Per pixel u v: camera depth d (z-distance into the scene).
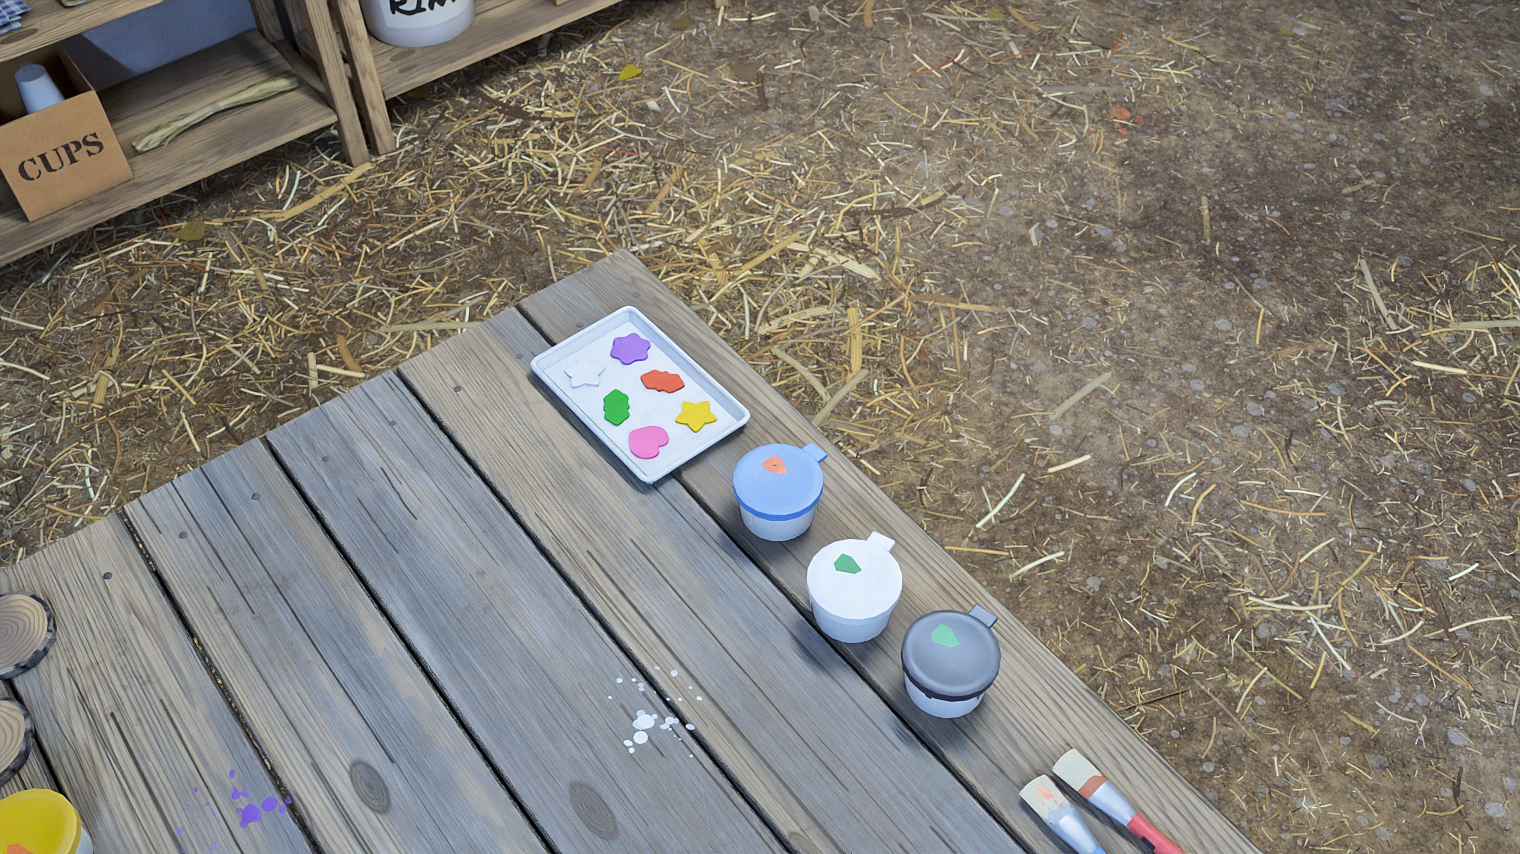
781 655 1.105
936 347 2.369
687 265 2.505
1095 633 1.994
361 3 2.697
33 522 2.127
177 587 1.148
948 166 2.690
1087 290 2.461
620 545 1.176
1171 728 1.893
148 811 1.017
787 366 2.341
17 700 1.090
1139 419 2.262
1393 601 2.027
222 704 1.076
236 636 1.117
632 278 1.392
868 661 1.101
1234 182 2.659
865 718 1.068
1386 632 1.992
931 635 1.057
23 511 2.141
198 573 1.158
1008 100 2.830
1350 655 1.967
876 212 2.600
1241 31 2.997
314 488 1.216
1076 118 2.791
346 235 2.562
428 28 2.687
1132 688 1.934
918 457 2.210
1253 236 2.557
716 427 1.257
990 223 2.580
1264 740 1.880
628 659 1.105
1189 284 2.472
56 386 2.314
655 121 2.785
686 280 2.479
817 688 1.085
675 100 2.831
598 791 1.028
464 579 1.153
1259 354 2.358
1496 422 2.256
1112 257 2.518
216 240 2.555
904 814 1.016
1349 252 2.528
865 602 1.077
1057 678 1.091
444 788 1.030
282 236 2.561
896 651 1.107
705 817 1.014
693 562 1.164
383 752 1.049
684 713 1.071
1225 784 1.838
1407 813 1.808
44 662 1.101
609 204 2.617
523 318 1.355
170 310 2.433
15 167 2.300
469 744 1.054
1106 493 2.161
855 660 1.103
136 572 1.158
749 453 1.176
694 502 1.206
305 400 2.292
